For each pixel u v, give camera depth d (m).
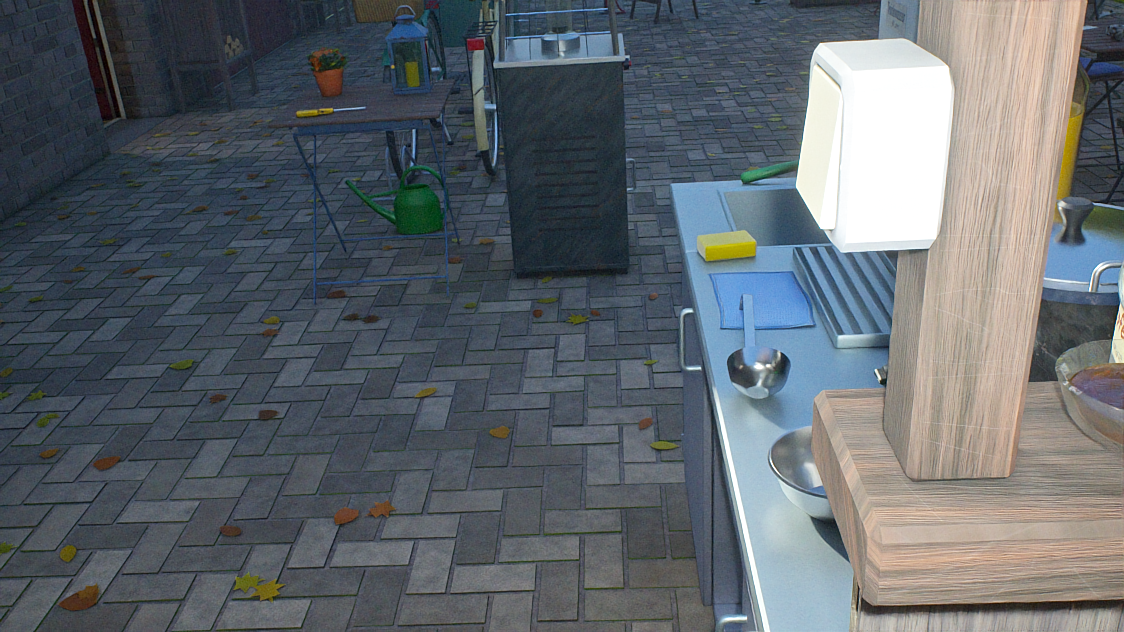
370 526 2.580
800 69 7.274
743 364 1.304
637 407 3.041
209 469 2.871
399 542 2.509
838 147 0.399
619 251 3.938
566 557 2.414
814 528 1.084
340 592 2.348
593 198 3.849
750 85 6.901
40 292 4.208
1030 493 0.461
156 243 4.679
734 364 1.316
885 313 1.546
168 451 2.975
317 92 4.037
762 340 1.497
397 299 3.900
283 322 3.780
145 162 6.032
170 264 4.413
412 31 3.818
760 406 1.324
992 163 0.404
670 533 2.479
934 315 0.433
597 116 3.712
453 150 5.842
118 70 7.007
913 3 1.721
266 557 2.485
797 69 7.280
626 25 9.532
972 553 0.443
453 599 2.303
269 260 4.379
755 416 1.302
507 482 2.721
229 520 2.644
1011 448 0.460
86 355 3.617
